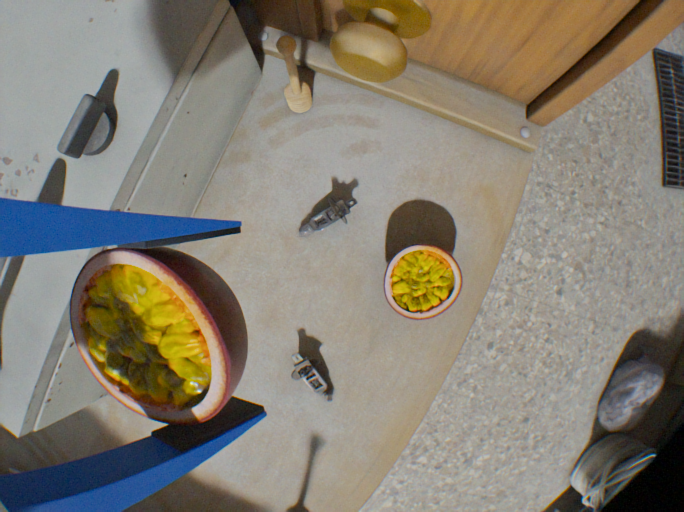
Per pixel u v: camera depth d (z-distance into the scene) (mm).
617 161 974
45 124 242
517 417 838
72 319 115
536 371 868
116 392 109
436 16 262
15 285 218
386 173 332
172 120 251
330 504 261
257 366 306
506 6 218
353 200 315
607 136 998
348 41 257
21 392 199
